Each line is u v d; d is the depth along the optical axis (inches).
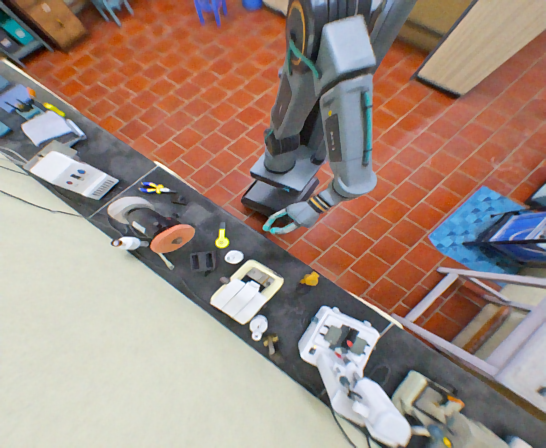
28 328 10.39
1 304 10.64
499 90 62.97
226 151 62.59
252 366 19.38
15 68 33.02
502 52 47.98
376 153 60.42
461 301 51.33
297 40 9.64
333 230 56.32
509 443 19.17
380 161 59.86
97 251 21.01
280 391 18.53
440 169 58.59
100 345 11.93
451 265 53.18
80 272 16.56
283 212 17.42
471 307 50.96
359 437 19.59
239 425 12.78
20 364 8.88
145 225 19.03
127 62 71.17
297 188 30.75
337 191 13.90
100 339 12.28
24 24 64.97
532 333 27.97
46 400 8.35
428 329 50.36
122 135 65.28
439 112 62.29
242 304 18.01
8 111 30.09
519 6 41.25
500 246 47.91
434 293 46.84
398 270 53.47
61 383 9.16
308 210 15.30
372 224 56.19
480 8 44.32
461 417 15.55
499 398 20.57
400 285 52.71
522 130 59.98
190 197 26.32
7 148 28.98
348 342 18.71
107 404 9.51
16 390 8.07
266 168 31.54
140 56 71.47
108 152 28.17
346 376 14.69
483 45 48.80
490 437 14.66
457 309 51.01
